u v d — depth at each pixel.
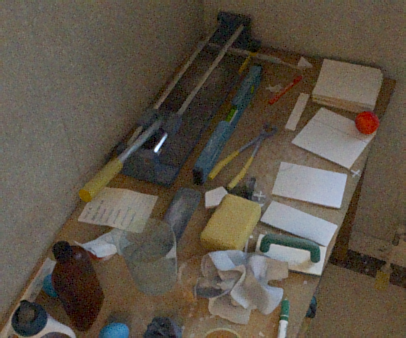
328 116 1.408
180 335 1.114
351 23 1.425
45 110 1.060
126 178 1.320
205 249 1.229
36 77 0.995
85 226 1.257
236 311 1.158
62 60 1.048
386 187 1.886
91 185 1.106
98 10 1.091
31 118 1.028
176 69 1.501
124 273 1.202
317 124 1.394
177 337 1.107
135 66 1.318
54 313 1.158
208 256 1.158
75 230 1.253
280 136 1.382
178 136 1.349
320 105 1.436
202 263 1.153
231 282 1.147
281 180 1.309
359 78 1.441
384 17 1.375
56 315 1.156
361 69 1.458
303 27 1.487
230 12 1.524
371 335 2.042
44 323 1.018
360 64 1.524
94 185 1.110
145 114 1.296
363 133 1.367
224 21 1.487
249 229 1.210
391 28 1.394
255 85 1.443
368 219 2.052
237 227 1.199
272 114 1.418
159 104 1.323
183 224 1.232
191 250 1.228
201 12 1.539
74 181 1.256
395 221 2.007
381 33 1.418
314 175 1.317
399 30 1.391
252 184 1.284
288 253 1.209
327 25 1.456
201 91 1.424
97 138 1.282
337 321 2.067
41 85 1.018
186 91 1.424
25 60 0.948
